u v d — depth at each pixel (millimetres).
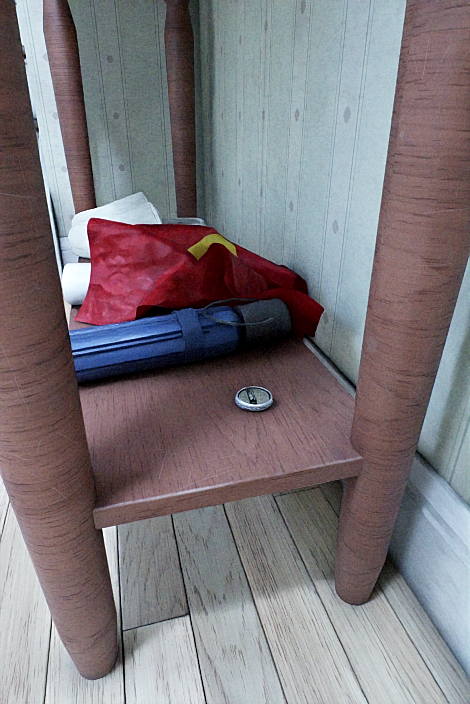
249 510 484
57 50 813
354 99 420
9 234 176
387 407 283
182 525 466
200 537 453
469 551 325
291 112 561
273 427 340
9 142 165
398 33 348
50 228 198
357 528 341
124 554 434
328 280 518
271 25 588
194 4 948
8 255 178
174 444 322
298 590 402
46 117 970
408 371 268
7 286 183
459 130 204
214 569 421
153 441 325
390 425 288
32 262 187
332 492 508
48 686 332
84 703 323
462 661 343
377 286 260
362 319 455
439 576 359
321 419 349
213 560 429
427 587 376
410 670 343
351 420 348
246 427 340
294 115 553
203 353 409
